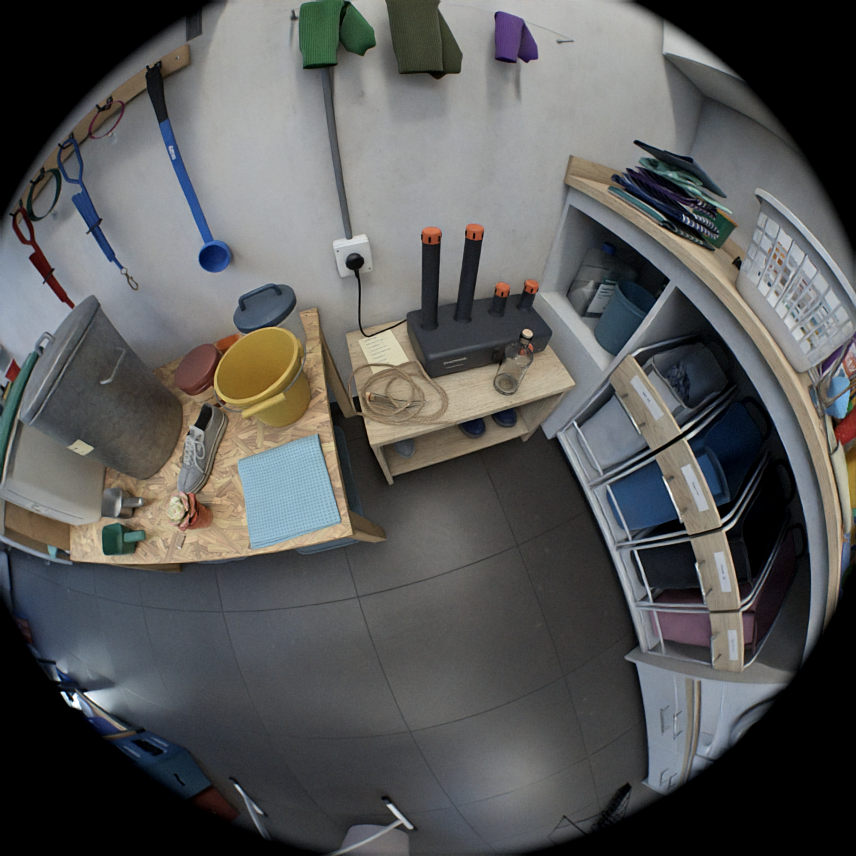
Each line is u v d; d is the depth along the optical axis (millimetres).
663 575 553
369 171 429
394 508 959
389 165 429
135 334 483
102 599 534
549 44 159
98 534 330
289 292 514
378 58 205
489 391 691
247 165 322
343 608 767
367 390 693
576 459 964
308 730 468
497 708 550
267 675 588
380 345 768
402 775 361
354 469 1033
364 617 754
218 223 396
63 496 233
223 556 370
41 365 139
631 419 579
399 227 571
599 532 881
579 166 463
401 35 145
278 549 388
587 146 417
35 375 130
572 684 566
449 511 953
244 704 485
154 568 612
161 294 449
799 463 145
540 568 831
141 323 472
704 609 337
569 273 818
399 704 574
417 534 911
